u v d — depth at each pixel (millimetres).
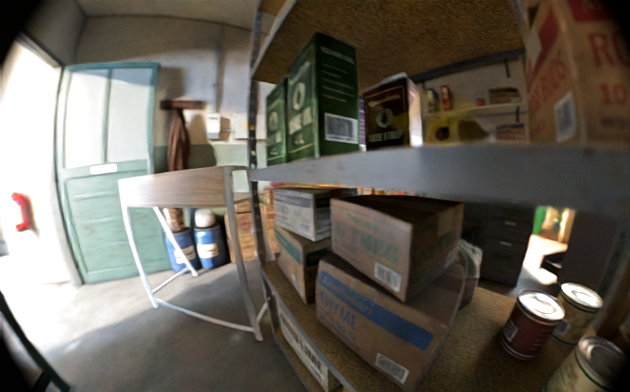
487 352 197
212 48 1294
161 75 1069
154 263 1179
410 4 210
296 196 444
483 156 74
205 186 602
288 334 608
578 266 450
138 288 926
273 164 512
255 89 544
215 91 1416
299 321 364
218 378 481
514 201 62
